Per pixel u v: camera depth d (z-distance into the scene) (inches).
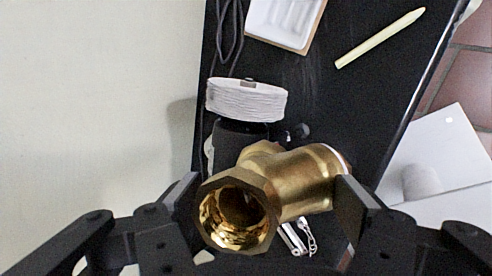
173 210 3.72
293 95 16.52
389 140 13.99
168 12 16.13
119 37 14.07
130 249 3.27
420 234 3.05
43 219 14.27
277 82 16.92
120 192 18.34
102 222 3.11
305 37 13.27
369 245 2.30
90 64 13.31
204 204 4.25
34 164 12.82
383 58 13.09
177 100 19.77
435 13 11.47
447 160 37.11
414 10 11.86
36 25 10.85
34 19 10.72
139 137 17.93
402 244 2.31
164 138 20.12
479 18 31.59
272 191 4.14
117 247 3.21
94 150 15.35
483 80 32.92
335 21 13.90
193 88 20.82
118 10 13.49
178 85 19.26
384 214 3.18
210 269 2.34
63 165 14.09
